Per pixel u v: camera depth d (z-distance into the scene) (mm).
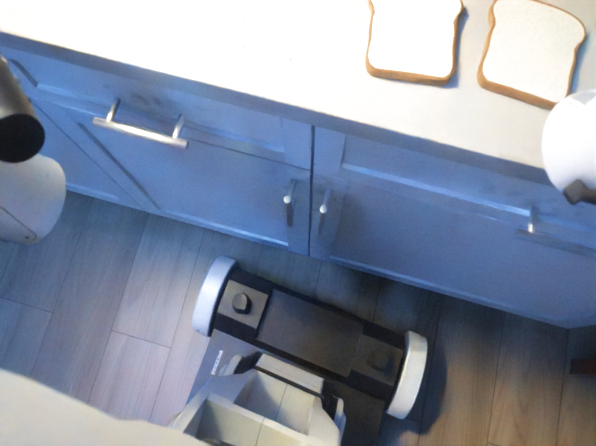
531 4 562
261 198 970
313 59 563
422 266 1118
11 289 1423
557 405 1329
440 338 1375
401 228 903
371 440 1156
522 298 1138
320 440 496
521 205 666
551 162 317
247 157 759
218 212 1173
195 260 1437
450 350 1367
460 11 561
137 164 986
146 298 1412
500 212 687
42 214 357
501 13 560
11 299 1417
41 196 353
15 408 129
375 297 1404
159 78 579
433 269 1116
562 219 672
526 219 685
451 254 968
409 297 1403
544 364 1355
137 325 1394
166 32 574
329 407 711
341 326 1198
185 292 1415
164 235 1456
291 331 1197
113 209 1477
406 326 1384
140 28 576
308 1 582
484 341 1372
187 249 1445
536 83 538
